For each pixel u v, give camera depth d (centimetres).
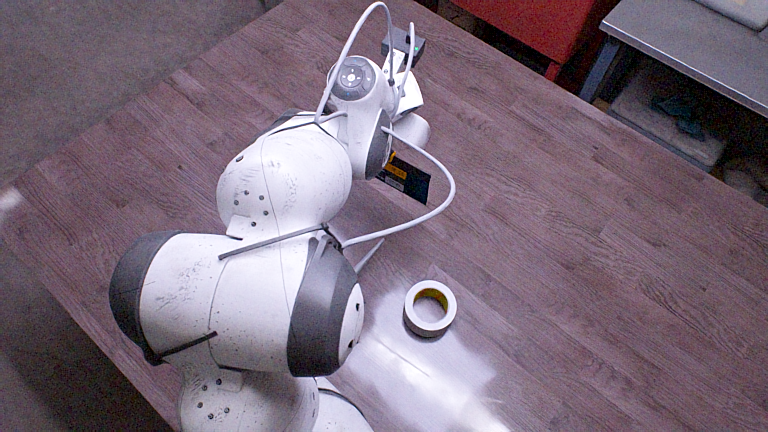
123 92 233.5
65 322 179.8
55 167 129.3
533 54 231.0
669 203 131.9
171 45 249.7
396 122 92.3
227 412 43.6
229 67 149.0
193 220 123.4
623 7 147.4
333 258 43.7
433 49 156.4
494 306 115.8
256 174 44.9
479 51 156.8
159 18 258.8
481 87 149.3
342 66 73.7
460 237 124.3
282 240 43.7
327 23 160.1
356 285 44.3
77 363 173.1
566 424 103.8
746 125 193.9
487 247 123.2
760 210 132.0
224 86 145.2
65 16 256.6
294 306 40.1
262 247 43.5
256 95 144.1
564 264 121.8
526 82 151.1
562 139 140.9
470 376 107.8
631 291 119.1
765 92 132.8
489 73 152.3
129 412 166.1
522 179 133.6
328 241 44.8
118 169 129.8
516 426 103.2
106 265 116.7
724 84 133.6
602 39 202.4
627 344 112.7
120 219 122.7
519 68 153.9
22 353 173.9
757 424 105.4
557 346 111.8
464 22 217.3
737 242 126.9
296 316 39.9
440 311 114.7
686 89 200.2
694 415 105.8
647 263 122.9
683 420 105.2
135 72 239.9
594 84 164.6
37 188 126.0
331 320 40.3
